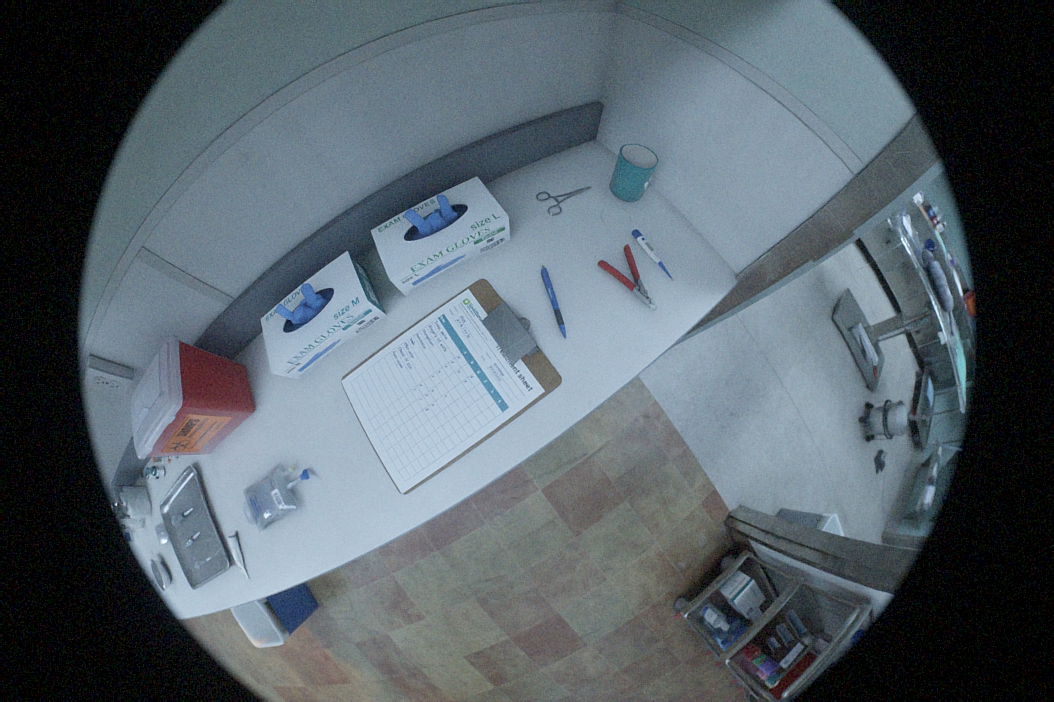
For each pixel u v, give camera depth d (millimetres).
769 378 1298
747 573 842
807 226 284
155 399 198
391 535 338
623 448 1209
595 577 1018
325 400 399
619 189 500
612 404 1272
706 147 373
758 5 132
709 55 250
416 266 404
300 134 248
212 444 338
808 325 1402
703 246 493
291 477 356
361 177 369
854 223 210
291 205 320
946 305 490
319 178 320
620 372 417
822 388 1267
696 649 822
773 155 278
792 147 244
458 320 438
